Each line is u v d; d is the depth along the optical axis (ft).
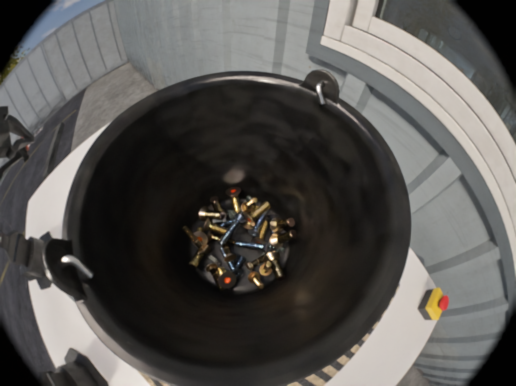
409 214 0.319
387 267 0.283
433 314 0.692
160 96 0.589
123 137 0.531
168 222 0.900
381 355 0.723
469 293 0.653
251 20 1.305
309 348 0.223
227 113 0.781
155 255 0.687
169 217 0.911
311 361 0.198
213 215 1.090
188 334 0.318
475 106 0.317
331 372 0.706
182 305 0.506
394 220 0.338
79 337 0.616
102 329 0.181
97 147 0.434
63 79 7.041
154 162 0.728
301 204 0.956
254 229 1.050
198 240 0.970
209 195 1.172
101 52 8.596
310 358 0.203
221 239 0.993
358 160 0.530
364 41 0.712
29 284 0.625
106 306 0.235
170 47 3.156
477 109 0.311
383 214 0.385
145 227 0.692
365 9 0.517
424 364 1.408
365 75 0.910
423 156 0.933
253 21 1.302
